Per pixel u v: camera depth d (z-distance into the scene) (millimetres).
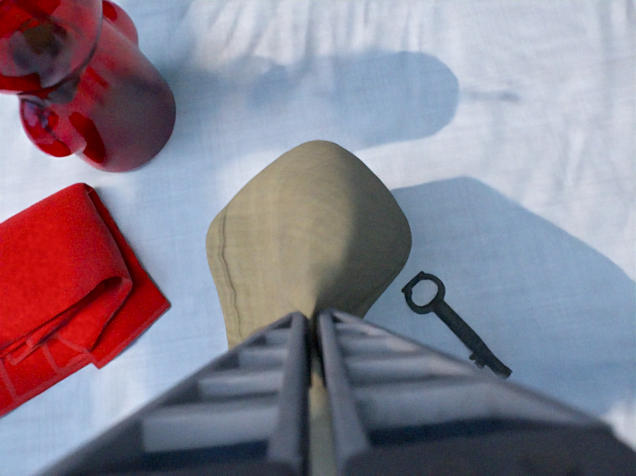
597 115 299
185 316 284
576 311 270
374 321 276
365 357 77
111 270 261
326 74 319
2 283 280
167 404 65
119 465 54
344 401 58
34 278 278
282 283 146
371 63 319
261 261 211
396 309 276
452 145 300
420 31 323
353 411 54
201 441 59
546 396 53
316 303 121
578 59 310
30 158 318
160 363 278
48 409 275
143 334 283
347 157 211
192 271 290
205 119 316
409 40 321
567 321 269
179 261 293
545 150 295
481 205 289
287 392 63
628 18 315
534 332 268
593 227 281
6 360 278
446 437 60
